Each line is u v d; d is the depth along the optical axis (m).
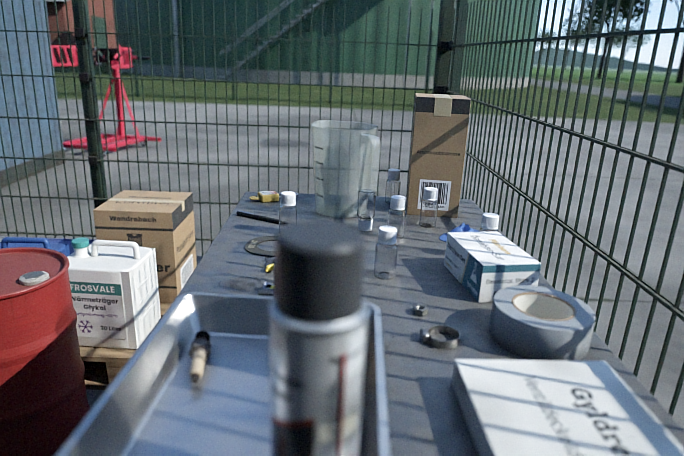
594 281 3.028
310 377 0.322
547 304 0.707
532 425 0.472
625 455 0.438
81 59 2.395
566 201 4.781
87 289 1.822
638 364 0.847
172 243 2.168
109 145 5.895
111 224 2.139
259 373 0.584
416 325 0.707
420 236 1.061
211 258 0.906
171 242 2.167
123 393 0.480
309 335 0.313
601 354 0.652
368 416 0.483
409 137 8.224
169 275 2.216
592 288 2.931
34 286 1.397
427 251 0.980
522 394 0.516
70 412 1.589
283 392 0.335
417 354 0.638
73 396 1.597
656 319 2.594
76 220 3.718
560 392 0.521
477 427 0.484
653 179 5.907
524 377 0.544
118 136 6.487
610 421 0.480
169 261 2.195
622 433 0.464
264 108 11.603
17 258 1.615
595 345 0.673
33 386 1.461
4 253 1.640
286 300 0.318
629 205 4.737
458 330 0.698
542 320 0.634
